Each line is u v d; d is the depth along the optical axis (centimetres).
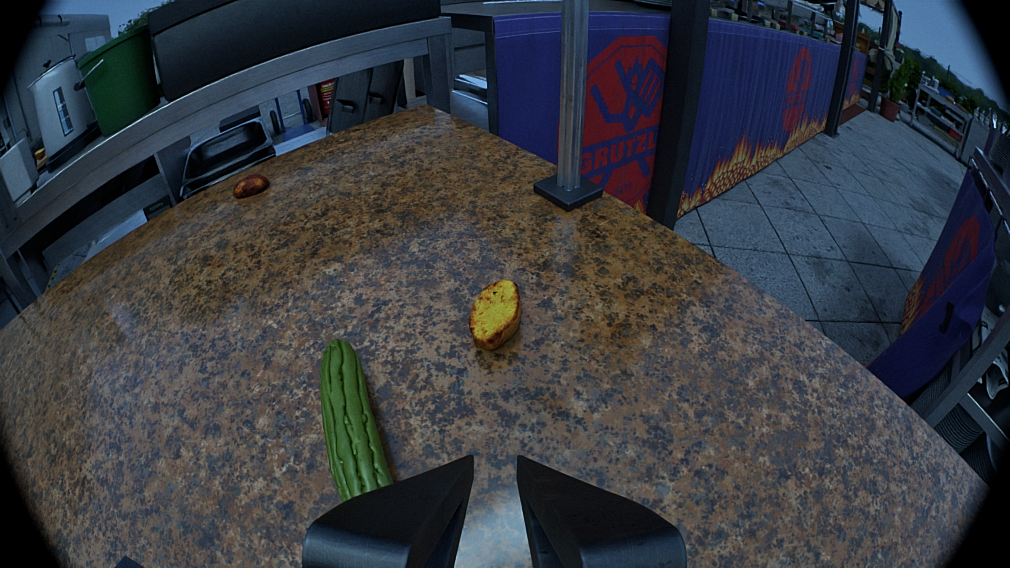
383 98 100.3
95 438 22.2
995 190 45.4
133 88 45.9
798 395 26.7
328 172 57.0
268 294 37.7
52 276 158.1
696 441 25.3
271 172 59.2
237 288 38.4
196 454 23.8
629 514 7.2
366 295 37.3
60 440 20.5
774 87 167.6
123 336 32.5
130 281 40.0
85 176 44.9
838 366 28.1
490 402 28.8
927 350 63.4
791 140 222.4
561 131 44.0
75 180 42.5
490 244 42.4
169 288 38.7
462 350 32.4
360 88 93.7
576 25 35.1
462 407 28.5
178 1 41.8
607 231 43.6
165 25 42.8
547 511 8.4
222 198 54.3
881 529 15.8
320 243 43.7
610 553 5.7
